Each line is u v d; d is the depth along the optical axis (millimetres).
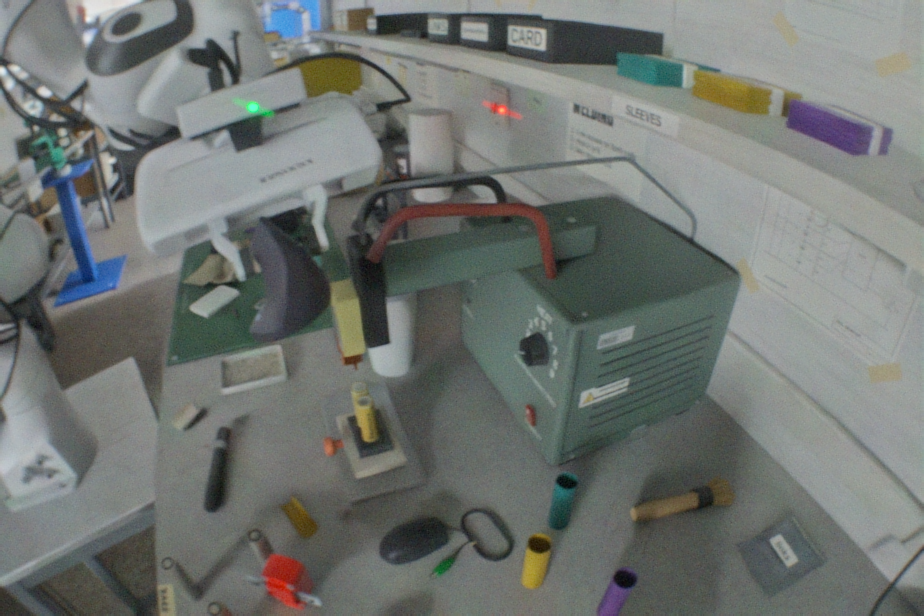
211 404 633
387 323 490
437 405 648
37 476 537
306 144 372
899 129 336
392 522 499
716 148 271
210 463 548
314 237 364
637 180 702
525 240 511
